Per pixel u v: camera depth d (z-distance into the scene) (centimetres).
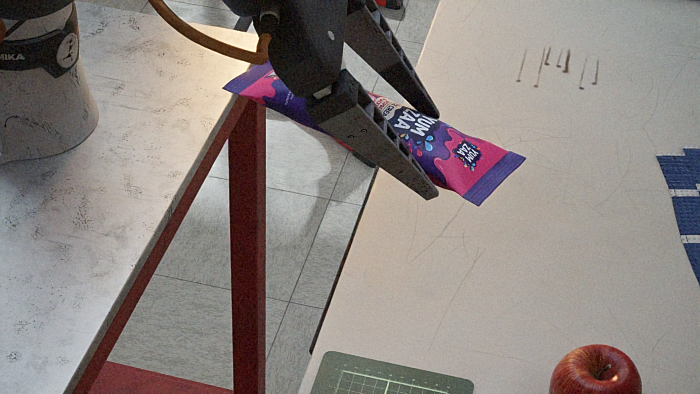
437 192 81.3
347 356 113.9
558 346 116.2
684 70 149.4
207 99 148.9
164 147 142.0
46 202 134.5
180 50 155.9
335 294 119.9
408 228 127.1
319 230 262.1
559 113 142.2
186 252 255.7
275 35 71.0
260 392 197.7
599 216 129.7
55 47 133.9
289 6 72.2
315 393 110.6
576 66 149.0
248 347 190.0
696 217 130.0
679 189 133.1
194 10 320.2
